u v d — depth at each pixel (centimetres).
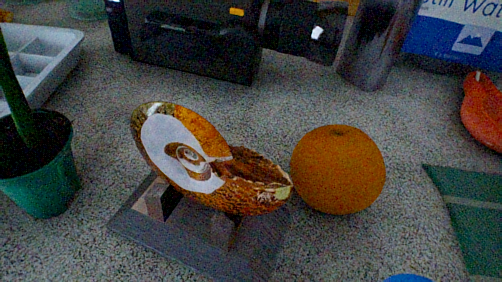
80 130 29.4
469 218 25.8
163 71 37.6
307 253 22.8
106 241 22.1
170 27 29.6
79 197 24.4
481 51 39.2
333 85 38.8
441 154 31.6
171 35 30.1
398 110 36.3
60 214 23.2
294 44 31.7
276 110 34.3
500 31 37.1
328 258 22.7
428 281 11.2
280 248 22.9
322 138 22.6
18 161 18.9
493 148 31.4
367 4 33.9
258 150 29.7
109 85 34.7
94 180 25.6
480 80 38.5
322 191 21.9
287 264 22.1
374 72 36.6
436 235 24.9
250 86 36.8
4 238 21.4
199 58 31.5
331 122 33.7
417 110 36.6
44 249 21.2
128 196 24.8
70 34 35.6
